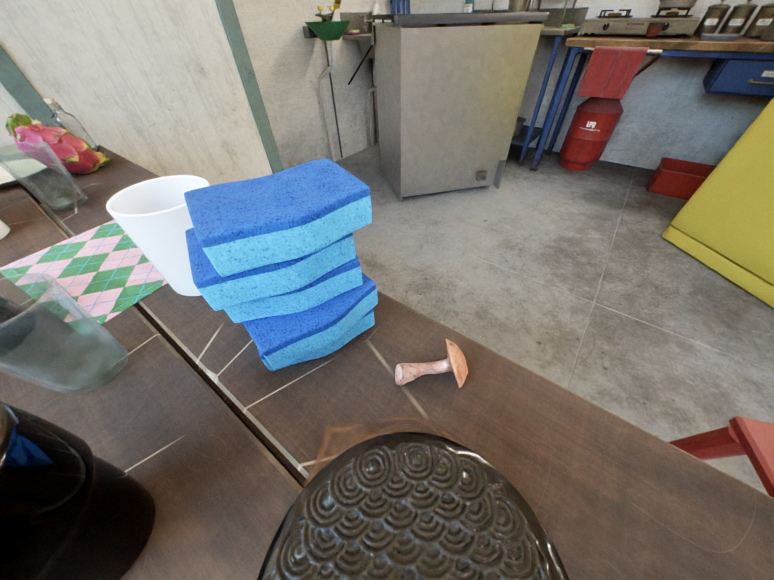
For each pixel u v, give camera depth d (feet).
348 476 0.298
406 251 5.117
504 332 3.793
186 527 0.527
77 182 1.655
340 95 7.473
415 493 0.284
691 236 4.861
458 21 4.256
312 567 0.246
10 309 0.825
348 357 0.784
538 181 7.126
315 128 7.280
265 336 0.622
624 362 3.443
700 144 6.762
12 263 1.107
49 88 1.915
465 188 6.683
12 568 0.305
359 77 7.724
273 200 0.521
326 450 0.618
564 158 7.542
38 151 1.514
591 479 0.572
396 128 5.411
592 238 5.317
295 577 0.243
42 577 0.345
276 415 0.674
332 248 0.606
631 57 5.243
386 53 5.099
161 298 0.960
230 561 0.493
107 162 1.881
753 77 4.726
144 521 0.499
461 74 4.782
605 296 4.239
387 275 4.656
